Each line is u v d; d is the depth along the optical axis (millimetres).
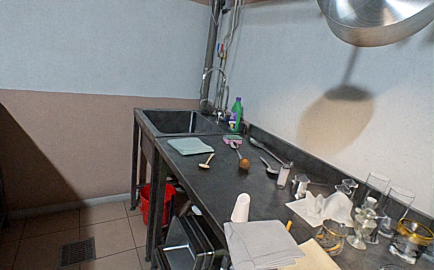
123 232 1672
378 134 869
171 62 1789
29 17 1302
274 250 561
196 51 1857
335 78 1008
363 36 430
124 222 1766
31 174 1585
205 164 964
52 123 1540
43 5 1313
